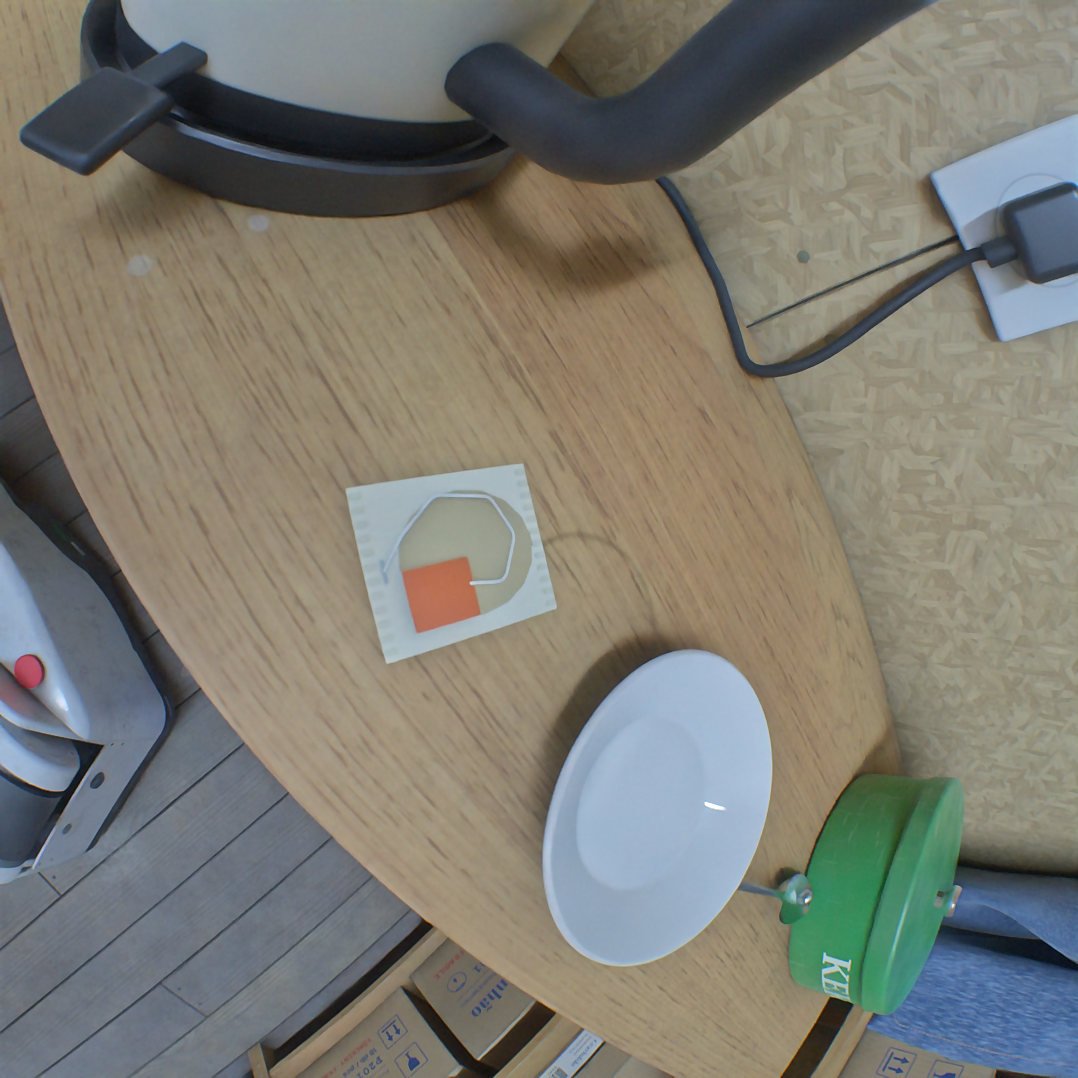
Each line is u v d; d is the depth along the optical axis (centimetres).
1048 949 21.5
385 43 8.3
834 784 26.0
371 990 78.4
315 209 12.5
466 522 14.0
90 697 48.0
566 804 12.8
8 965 43.1
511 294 16.7
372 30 7.9
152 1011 59.0
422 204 14.5
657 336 21.0
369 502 12.7
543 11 9.0
